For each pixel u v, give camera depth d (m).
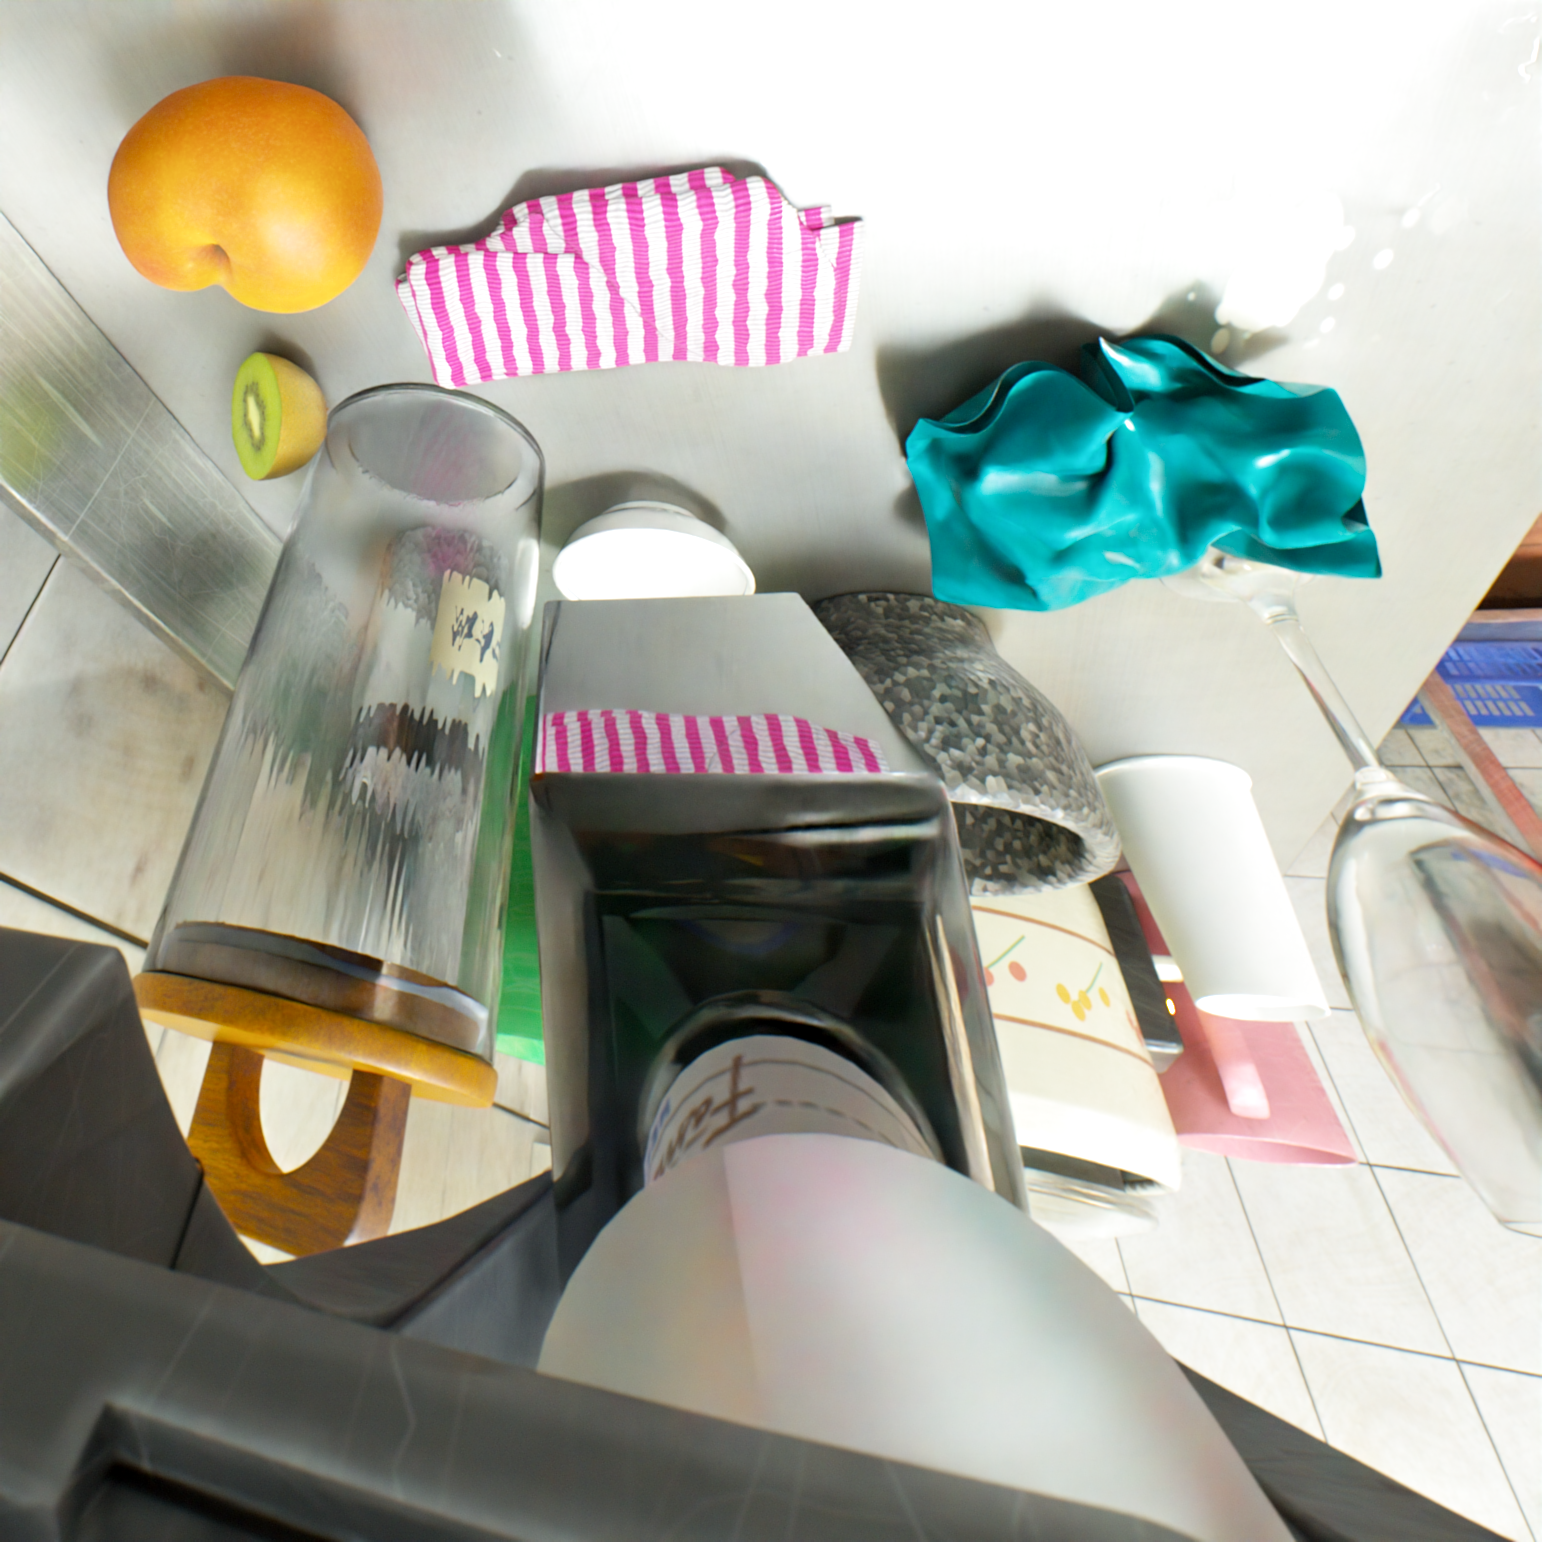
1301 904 1.480
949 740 0.354
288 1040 0.212
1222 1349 1.164
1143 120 0.250
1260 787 0.503
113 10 0.293
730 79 0.267
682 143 0.285
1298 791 0.498
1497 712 1.498
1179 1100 0.531
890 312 0.315
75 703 0.385
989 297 0.302
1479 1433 1.037
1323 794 0.495
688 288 0.303
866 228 0.293
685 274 0.299
